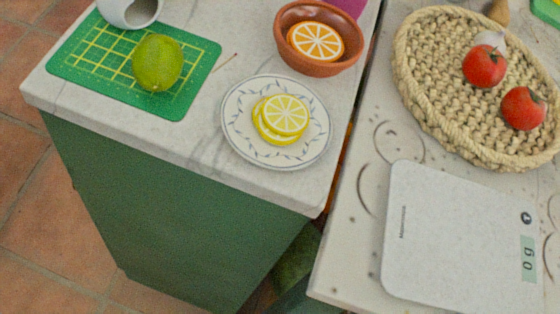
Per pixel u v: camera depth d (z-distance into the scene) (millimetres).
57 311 1097
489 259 453
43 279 1130
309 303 572
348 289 419
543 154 529
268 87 485
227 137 435
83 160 543
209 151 439
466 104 566
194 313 1189
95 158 524
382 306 418
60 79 441
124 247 876
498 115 581
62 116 446
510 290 439
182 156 434
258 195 454
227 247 647
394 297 425
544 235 511
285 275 958
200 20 530
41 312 1084
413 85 534
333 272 425
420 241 444
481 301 425
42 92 428
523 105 527
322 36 532
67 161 571
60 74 441
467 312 415
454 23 663
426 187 482
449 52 622
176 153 433
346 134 1276
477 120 563
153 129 437
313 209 442
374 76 577
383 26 639
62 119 462
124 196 606
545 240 507
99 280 1170
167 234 692
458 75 602
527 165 520
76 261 1180
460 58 621
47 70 439
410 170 488
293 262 963
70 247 1195
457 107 561
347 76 537
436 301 414
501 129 564
